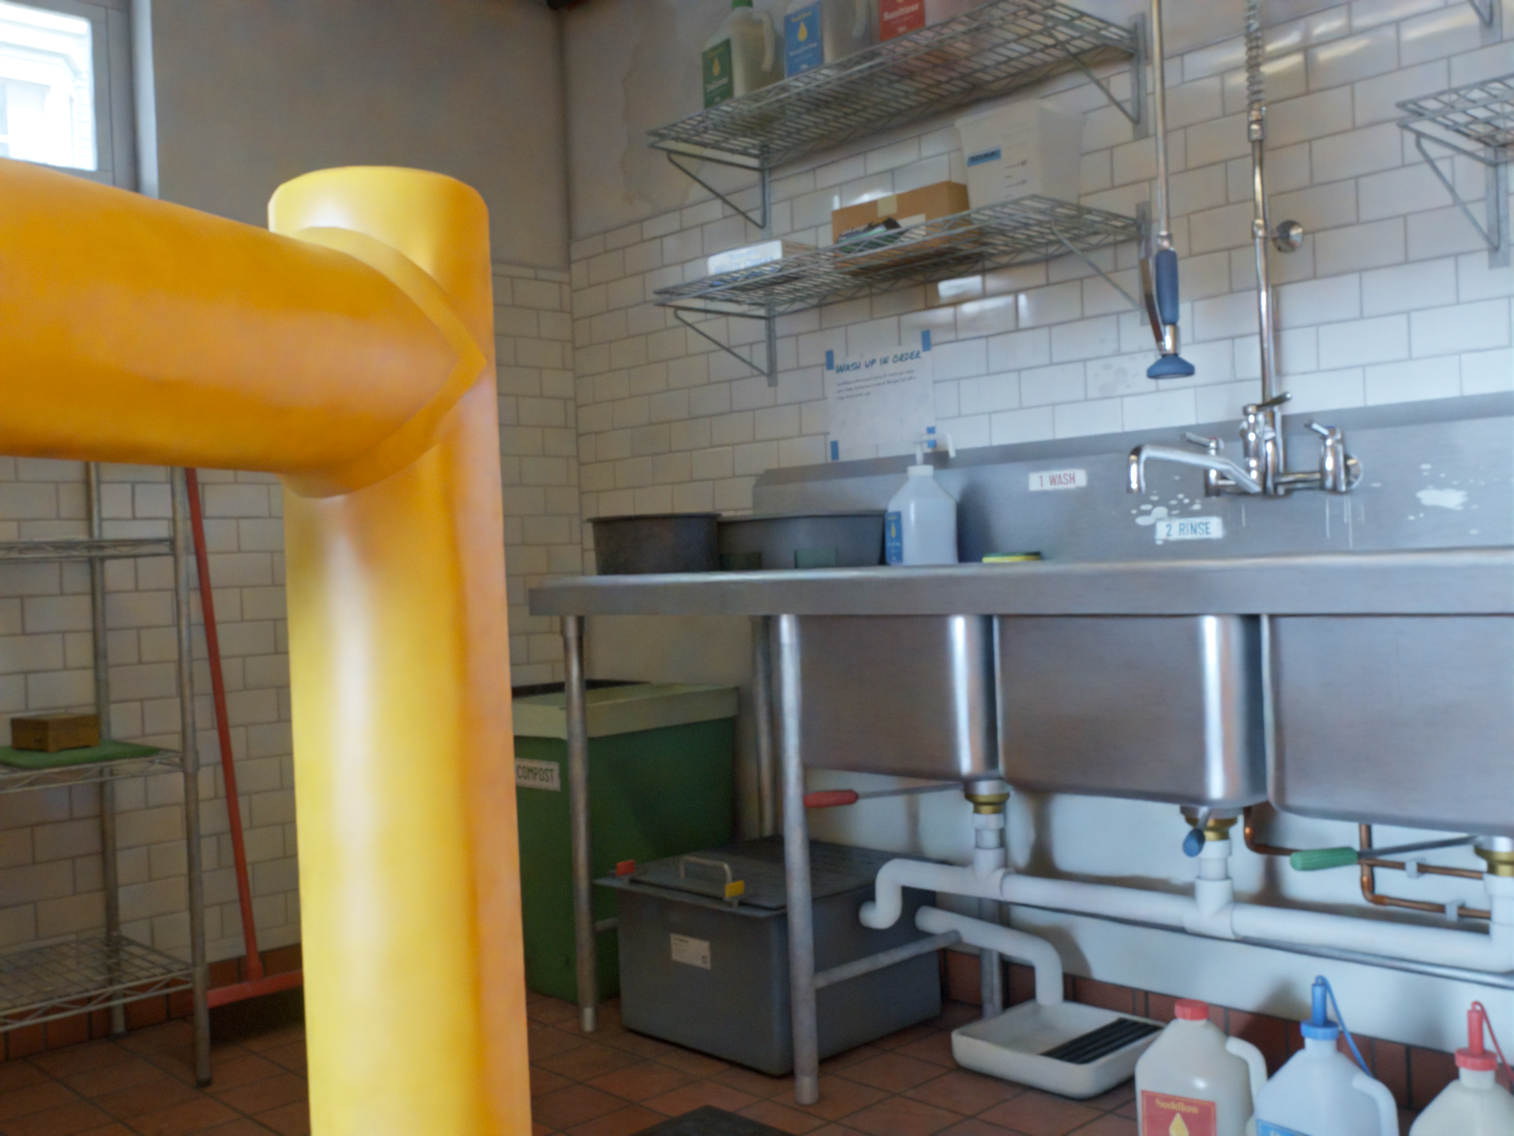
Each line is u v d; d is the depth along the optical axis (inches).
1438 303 91.10
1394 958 90.63
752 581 97.56
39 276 14.31
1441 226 90.79
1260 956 101.22
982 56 108.64
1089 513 107.52
